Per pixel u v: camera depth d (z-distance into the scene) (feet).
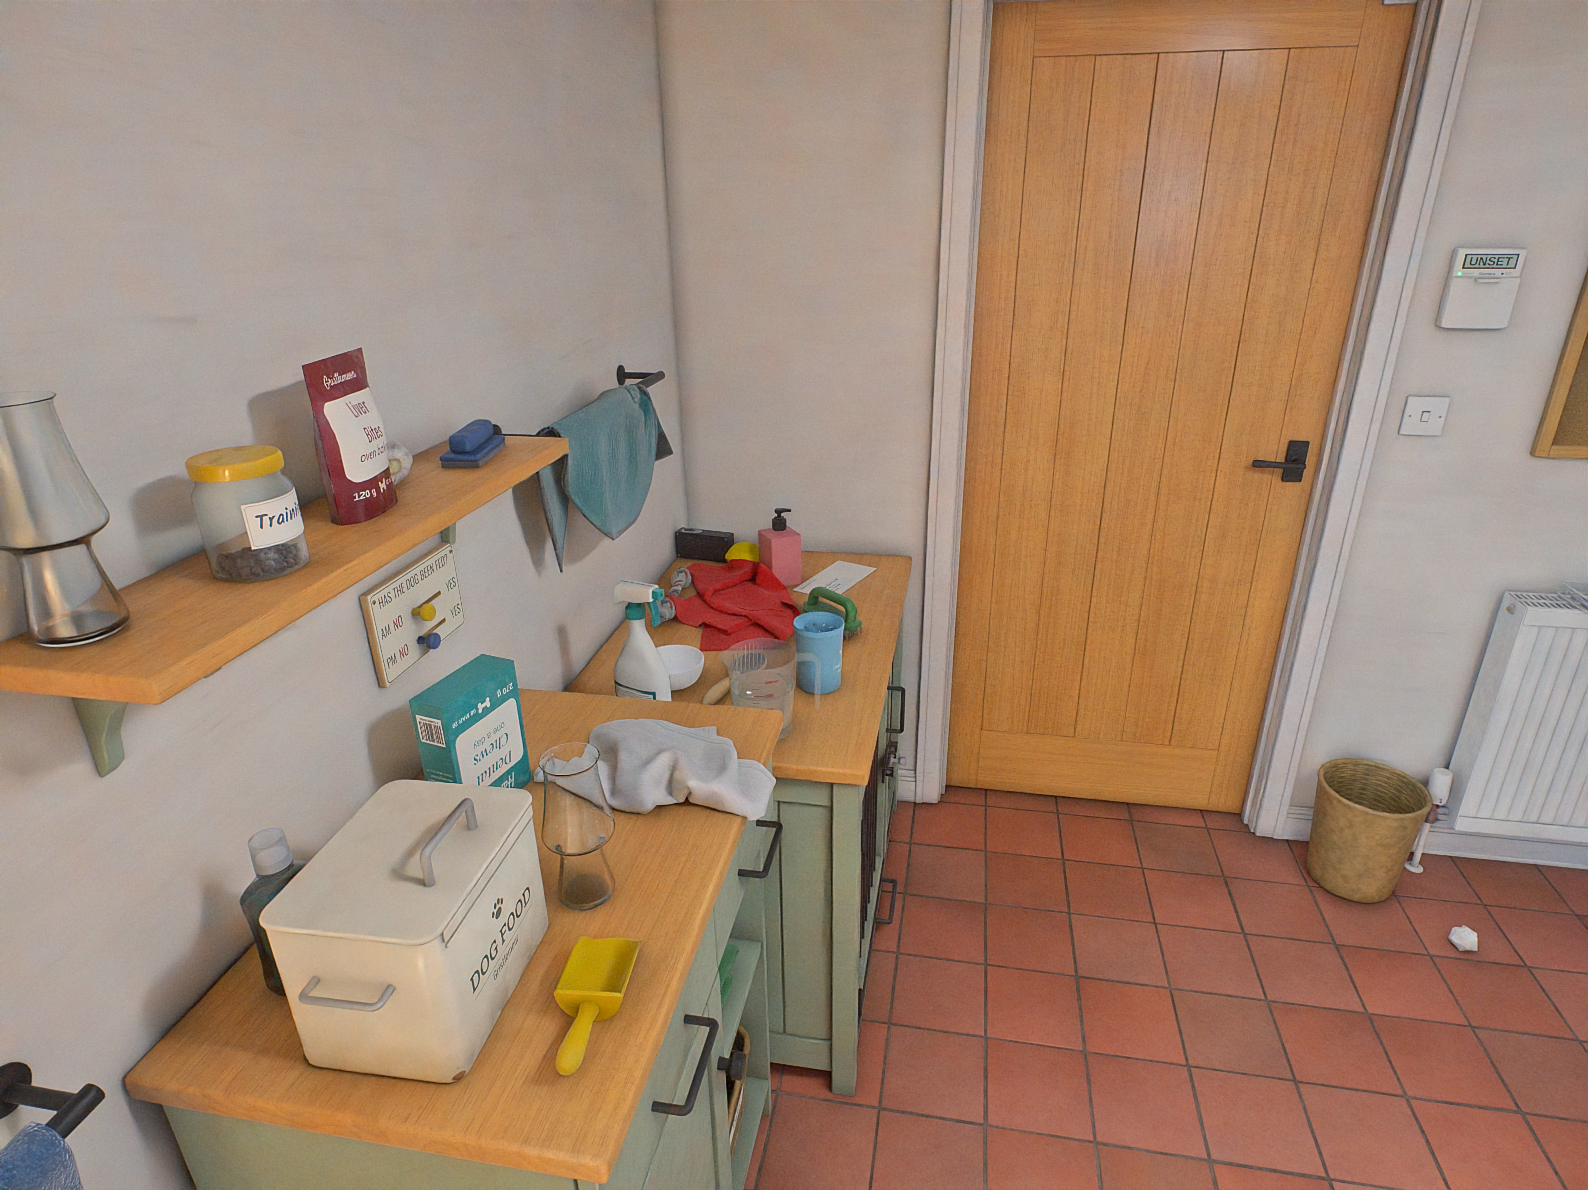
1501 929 7.142
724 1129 4.174
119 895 2.718
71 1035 2.594
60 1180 2.244
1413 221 6.160
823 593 6.348
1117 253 6.817
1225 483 7.320
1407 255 6.243
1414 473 6.831
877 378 7.268
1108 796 8.629
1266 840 8.139
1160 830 8.282
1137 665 8.066
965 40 6.215
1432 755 7.665
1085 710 8.322
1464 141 5.987
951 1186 5.329
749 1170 5.428
